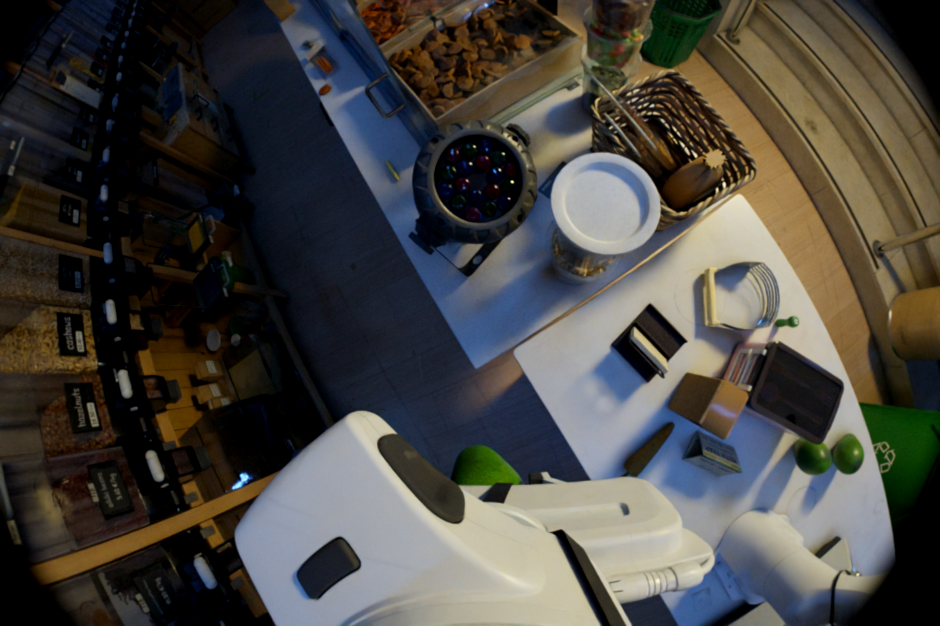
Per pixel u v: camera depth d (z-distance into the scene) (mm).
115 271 683
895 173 718
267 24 2308
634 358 526
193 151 1504
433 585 57
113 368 590
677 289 527
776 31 988
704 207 415
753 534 375
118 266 697
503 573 56
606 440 520
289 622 58
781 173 1182
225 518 987
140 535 446
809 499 389
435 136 381
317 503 71
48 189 585
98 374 568
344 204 1706
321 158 1803
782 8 924
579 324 562
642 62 1430
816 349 437
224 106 2061
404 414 1459
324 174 1776
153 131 1457
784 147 1156
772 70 1079
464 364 1429
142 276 779
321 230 1717
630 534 108
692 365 502
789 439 427
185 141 1421
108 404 547
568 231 311
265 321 1522
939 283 613
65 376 499
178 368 1235
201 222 1131
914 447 466
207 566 446
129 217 820
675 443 488
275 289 1740
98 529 437
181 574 444
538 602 51
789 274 472
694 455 474
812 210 1118
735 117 1273
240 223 1677
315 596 59
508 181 398
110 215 757
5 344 412
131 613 386
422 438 1423
